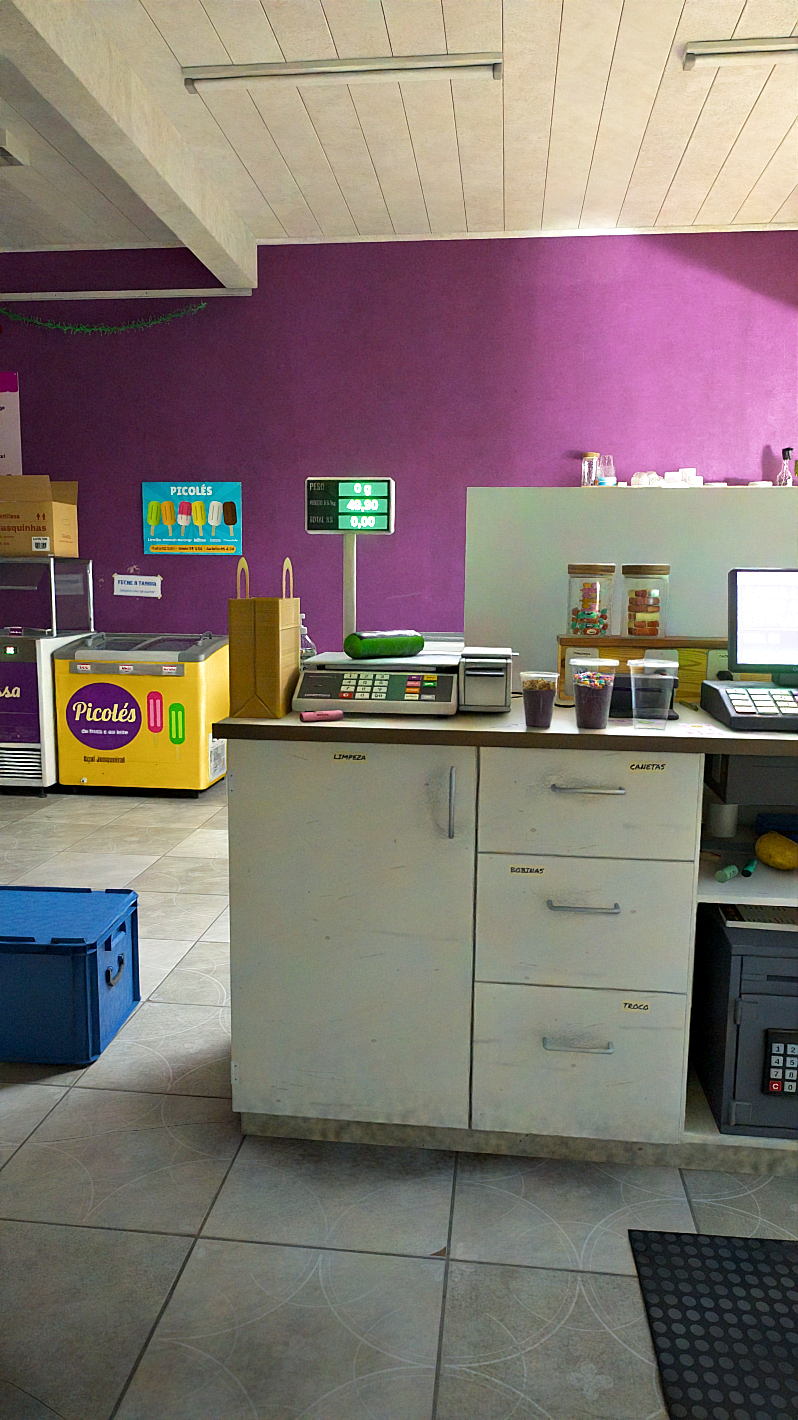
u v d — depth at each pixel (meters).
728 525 2.561
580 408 5.273
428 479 5.419
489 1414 1.377
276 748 1.863
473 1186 1.893
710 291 5.115
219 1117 2.125
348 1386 1.421
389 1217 1.798
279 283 5.364
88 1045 2.335
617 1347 1.499
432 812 1.845
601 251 5.149
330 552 5.540
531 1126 1.911
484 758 1.819
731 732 1.807
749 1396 1.405
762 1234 1.763
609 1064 1.875
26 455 5.666
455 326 5.288
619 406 5.248
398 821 1.855
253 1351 1.484
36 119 3.965
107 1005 2.460
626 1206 1.838
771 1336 1.517
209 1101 2.189
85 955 2.302
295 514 5.533
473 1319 1.553
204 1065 2.351
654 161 4.297
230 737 1.847
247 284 5.314
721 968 1.916
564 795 1.811
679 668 2.242
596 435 5.283
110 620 5.748
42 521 5.211
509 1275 1.652
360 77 3.514
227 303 5.411
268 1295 1.601
